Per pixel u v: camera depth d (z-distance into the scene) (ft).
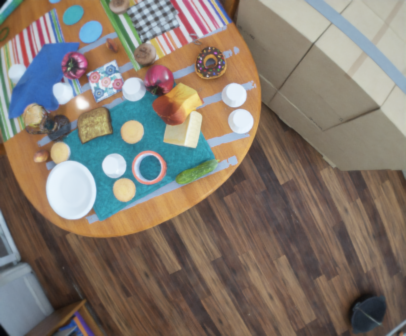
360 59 2.624
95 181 3.066
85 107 3.098
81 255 5.484
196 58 3.027
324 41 2.629
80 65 2.924
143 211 3.072
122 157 3.064
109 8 3.125
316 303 5.467
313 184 5.524
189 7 3.125
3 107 3.096
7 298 4.235
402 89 2.617
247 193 5.519
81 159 3.070
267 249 5.494
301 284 5.477
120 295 5.466
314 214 5.510
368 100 2.702
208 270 5.483
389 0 2.652
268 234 5.501
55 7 3.131
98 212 3.058
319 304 5.466
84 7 3.130
